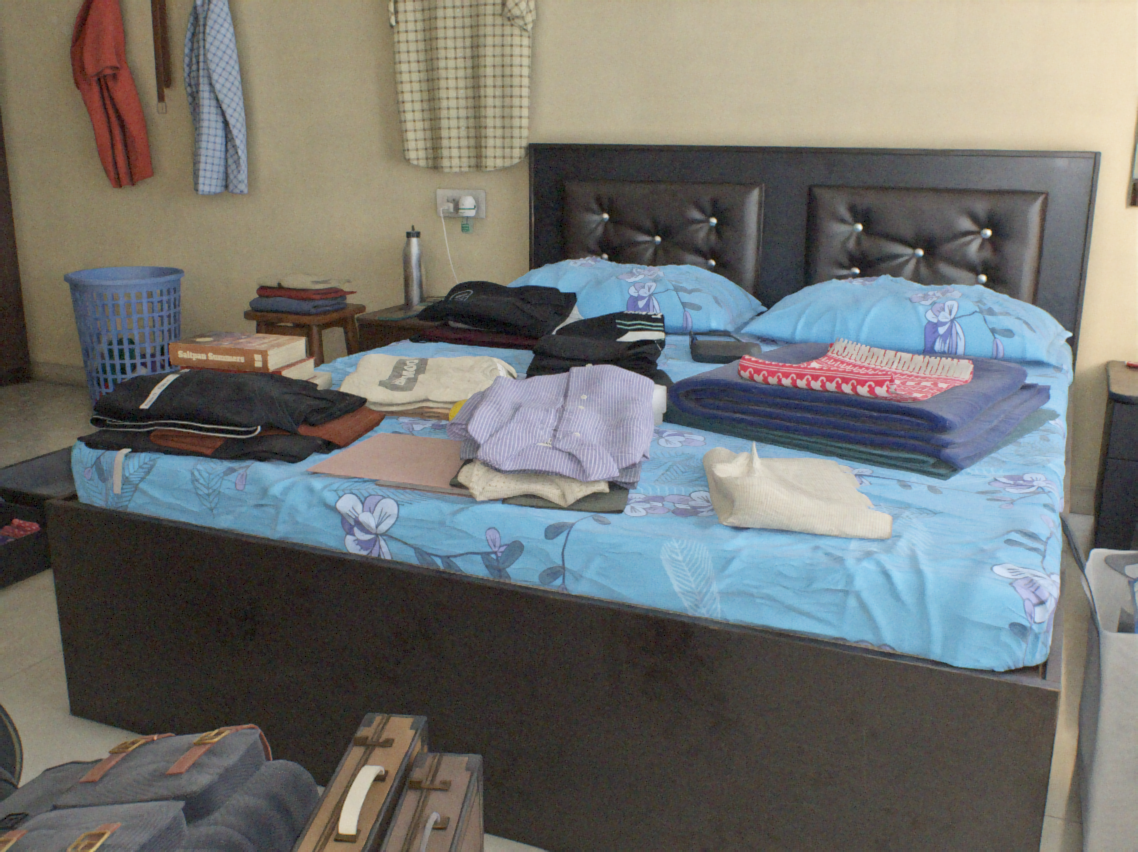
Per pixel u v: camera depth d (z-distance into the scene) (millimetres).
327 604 1705
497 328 2746
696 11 3213
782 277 3217
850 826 1437
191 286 4203
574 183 3379
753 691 1448
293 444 1811
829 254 3112
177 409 1818
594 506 1584
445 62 3499
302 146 3859
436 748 1685
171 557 1816
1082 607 2497
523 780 1632
